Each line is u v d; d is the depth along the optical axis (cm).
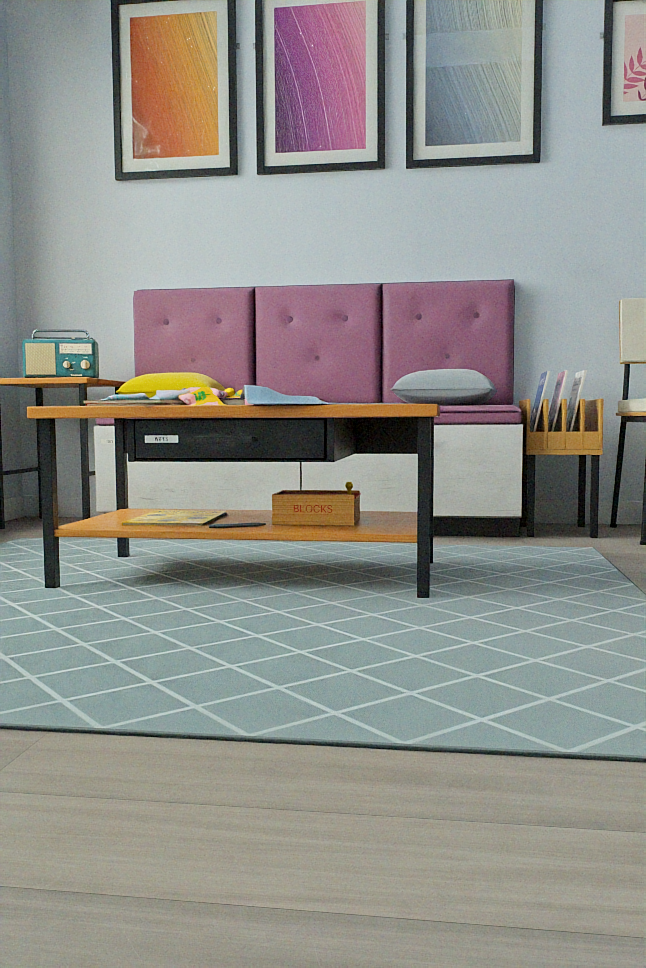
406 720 114.9
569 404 306.6
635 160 316.0
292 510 211.3
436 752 105.4
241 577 218.4
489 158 321.2
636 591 198.6
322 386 330.8
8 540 291.1
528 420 289.5
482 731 110.8
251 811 89.9
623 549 265.0
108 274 348.9
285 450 194.4
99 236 348.2
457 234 327.5
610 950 66.2
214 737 109.8
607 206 318.8
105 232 347.7
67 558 249.3
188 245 343.1
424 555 191.8
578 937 67.9
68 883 76.1
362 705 121.0
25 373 322.8
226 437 192.6
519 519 292.8
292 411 190.6
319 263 336.1
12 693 127.0
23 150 349.8
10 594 198.6
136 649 150.8
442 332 322.4
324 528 204.0
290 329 331.1
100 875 77.4
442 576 218.4
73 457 357.7
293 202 335.6
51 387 347.9
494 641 155.0
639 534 298.3
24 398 358.7
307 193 334.5
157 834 85.0
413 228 329.7
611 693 125.7
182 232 343.0
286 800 92.4
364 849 81.9
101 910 71.9
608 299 321.5
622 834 84.5
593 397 325.2
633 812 89.2
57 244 351.0
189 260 343.6
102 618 174.3
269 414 191.4
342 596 194.6
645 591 201.5
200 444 197.2
